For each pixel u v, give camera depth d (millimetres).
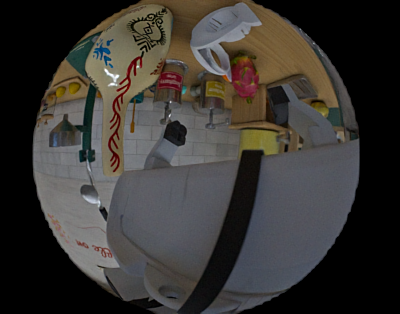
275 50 149
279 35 100
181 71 272
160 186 60
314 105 287
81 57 116
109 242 59
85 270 398
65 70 122
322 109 259
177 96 278
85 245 472
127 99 120
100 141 483
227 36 91
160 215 52
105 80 88
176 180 55
